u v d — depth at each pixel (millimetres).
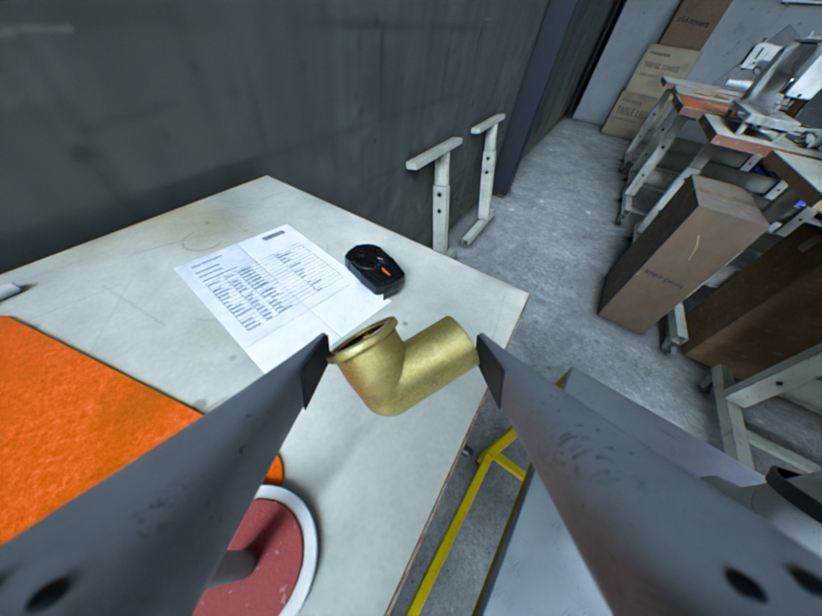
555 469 82
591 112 4427
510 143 2130
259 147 564
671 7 3485
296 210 495
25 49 301
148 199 450
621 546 58
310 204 513
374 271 355
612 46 3918
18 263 364
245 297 350
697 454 444
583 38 3038
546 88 1887
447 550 705
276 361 297
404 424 267
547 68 1780
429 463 247
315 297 362
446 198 1335
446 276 418
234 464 76
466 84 1203
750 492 284
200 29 411
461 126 1356
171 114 427
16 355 269
